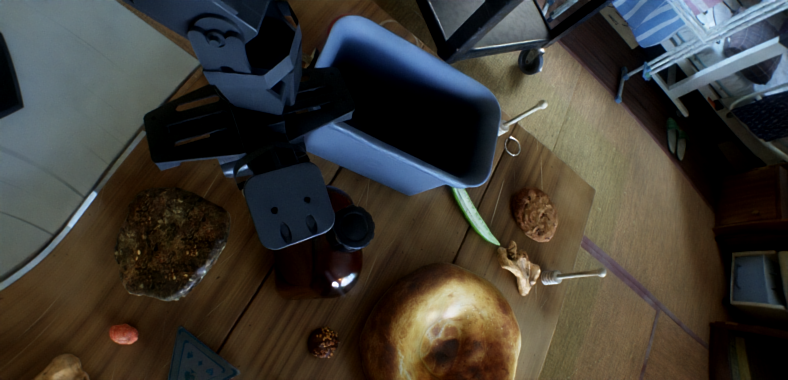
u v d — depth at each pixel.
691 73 2.115
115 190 0.409
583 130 1.863
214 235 0.386
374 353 0.444
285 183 0.248
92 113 0.435
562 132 1.795
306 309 0.465
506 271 0.598
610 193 1.833
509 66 1.759
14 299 0.349
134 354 0.376
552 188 0.682
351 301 0.489
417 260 0.541
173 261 0.374
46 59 0.426
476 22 1.218
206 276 0.429
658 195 2.014
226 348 0.419
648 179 2.004
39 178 0.395
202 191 0.449
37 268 0.359
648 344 1.717
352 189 0.527
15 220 0.379
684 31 1.984
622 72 2.131
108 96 0.447
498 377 0.506
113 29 0.466
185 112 0.290
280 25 0.257
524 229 0.622
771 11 1.481
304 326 0.459
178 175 0.443
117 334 0.356
